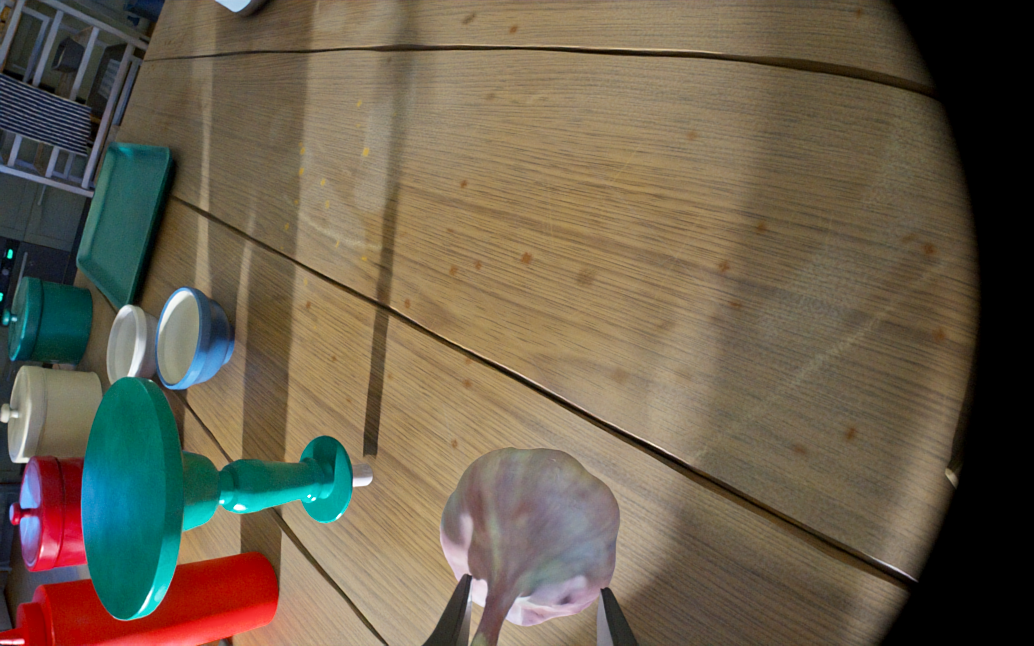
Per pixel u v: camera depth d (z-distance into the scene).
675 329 0.217
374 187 0.361
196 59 0.635
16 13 1.504
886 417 0.160
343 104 0.402
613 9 0.258
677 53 0.234
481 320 0.284
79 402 0.634
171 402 0.519
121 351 0.552
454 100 0.324
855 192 0.177
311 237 0.402
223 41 0.587
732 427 0.195
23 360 0.703
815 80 0.190
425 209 0.325
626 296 0.233
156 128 0.688
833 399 0.173
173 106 0.658
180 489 0.180
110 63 1.952
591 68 0.262
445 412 0.290
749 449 0.190
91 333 0.735
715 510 0.194
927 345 0.154
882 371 0.163
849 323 0.173
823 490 0.170
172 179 0.613
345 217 0.378
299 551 0.353
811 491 0.173
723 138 0.214
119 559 0.196
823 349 0.178
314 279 0.391
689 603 0.193
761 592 0.177
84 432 0.634
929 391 0.151
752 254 0.200
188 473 0.215
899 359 0.160
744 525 0.186
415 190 0.334
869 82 0.175
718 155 0.214
